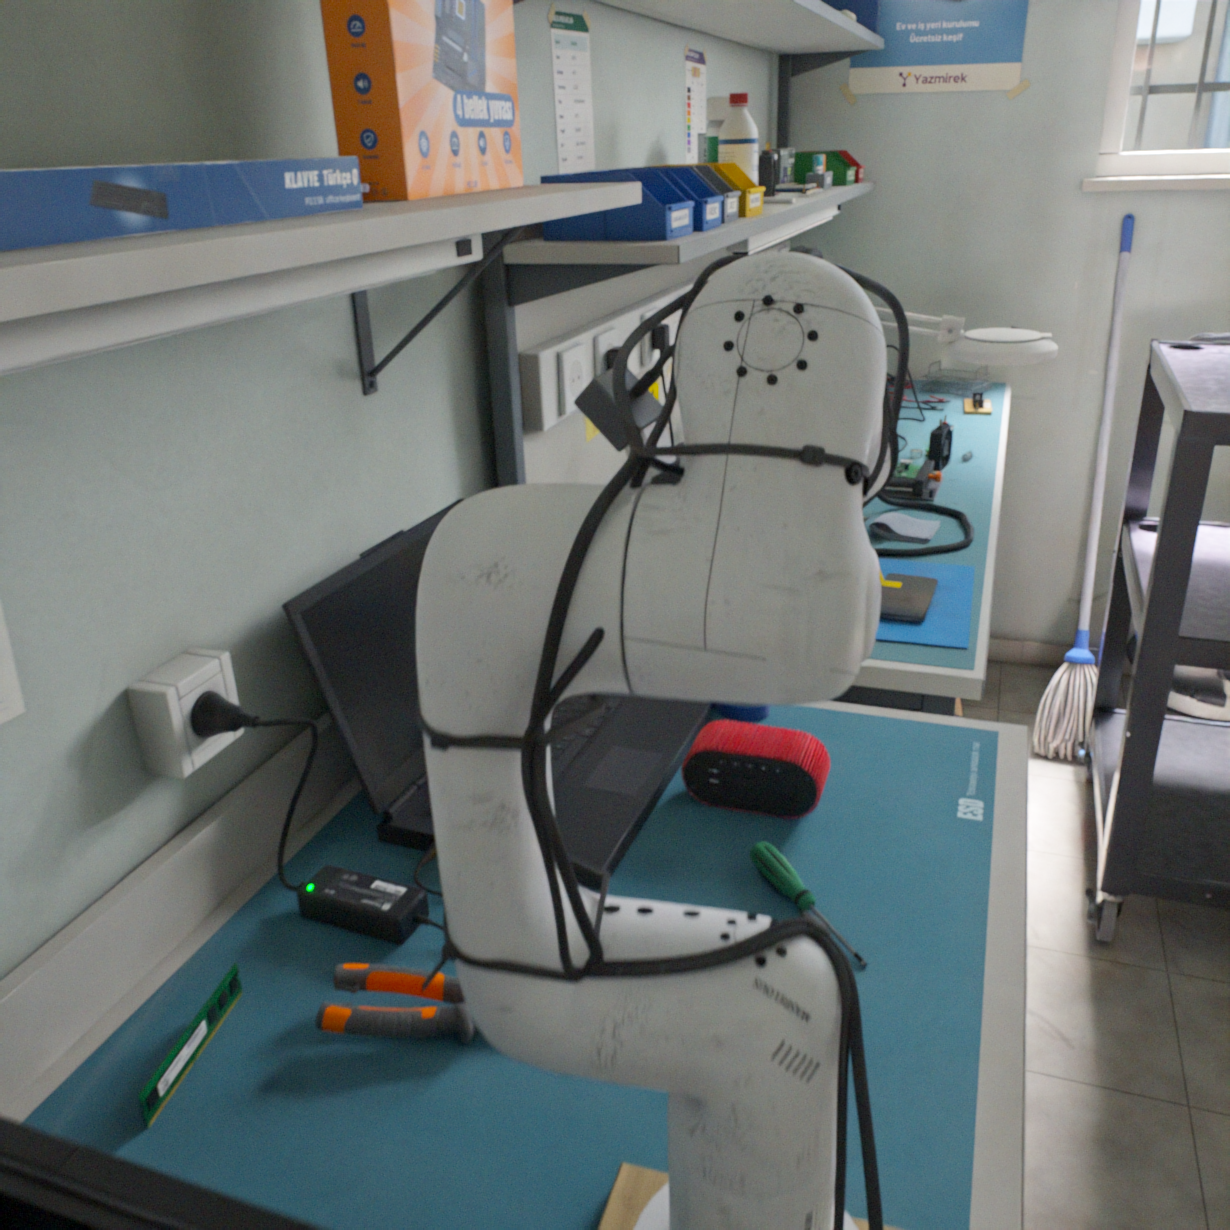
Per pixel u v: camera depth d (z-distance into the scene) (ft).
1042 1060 6.164
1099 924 7.115
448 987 2.772
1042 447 9.952
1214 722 8.259
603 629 1.251
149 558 2.916
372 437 3.890
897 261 9.749
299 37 3.280
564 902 1.599
